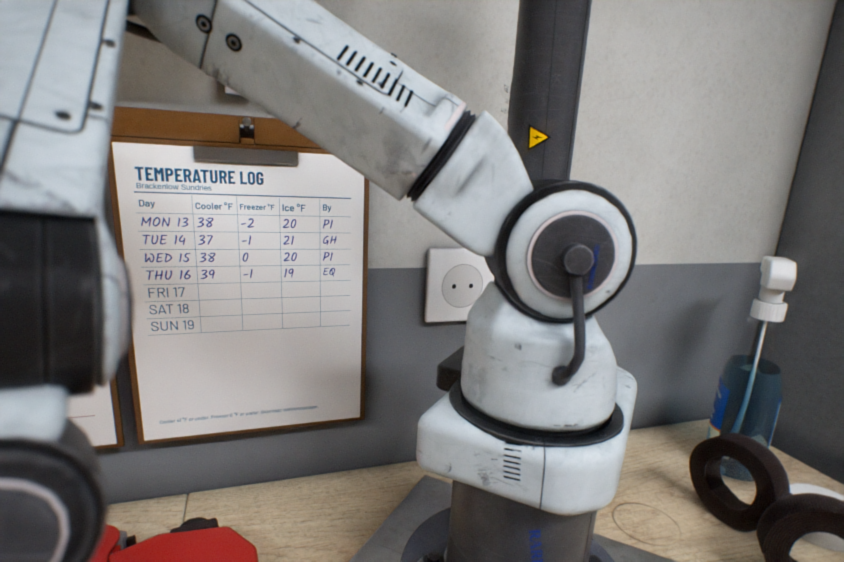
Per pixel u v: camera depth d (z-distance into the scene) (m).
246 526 0.486
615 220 0.265
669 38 0.570
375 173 0.276
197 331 0.478
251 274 0.480
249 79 0.252
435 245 0.548
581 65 0.362
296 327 0.507
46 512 0.121
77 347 0.126
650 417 0.725
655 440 0.686
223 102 0.448
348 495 0.540
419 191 0.277
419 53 0.489
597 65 0.551
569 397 0.279
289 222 0.478
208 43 0.243
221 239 0.463
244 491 0.538
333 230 0.493
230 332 0.488
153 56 0.423
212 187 0.450
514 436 0.285
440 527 0.414
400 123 0.252
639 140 0.594
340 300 0.514
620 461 0.284
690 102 0.602
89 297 0.126
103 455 0.498
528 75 0.361
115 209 0.431
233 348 0.493
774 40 0.616
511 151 0.266
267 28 0.233
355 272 0.512
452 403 0.323
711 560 0.471
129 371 0.484
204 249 0.461
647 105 0.584
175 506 0.510
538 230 0.263
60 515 0.124
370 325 0.550
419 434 0.311
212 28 0.237
